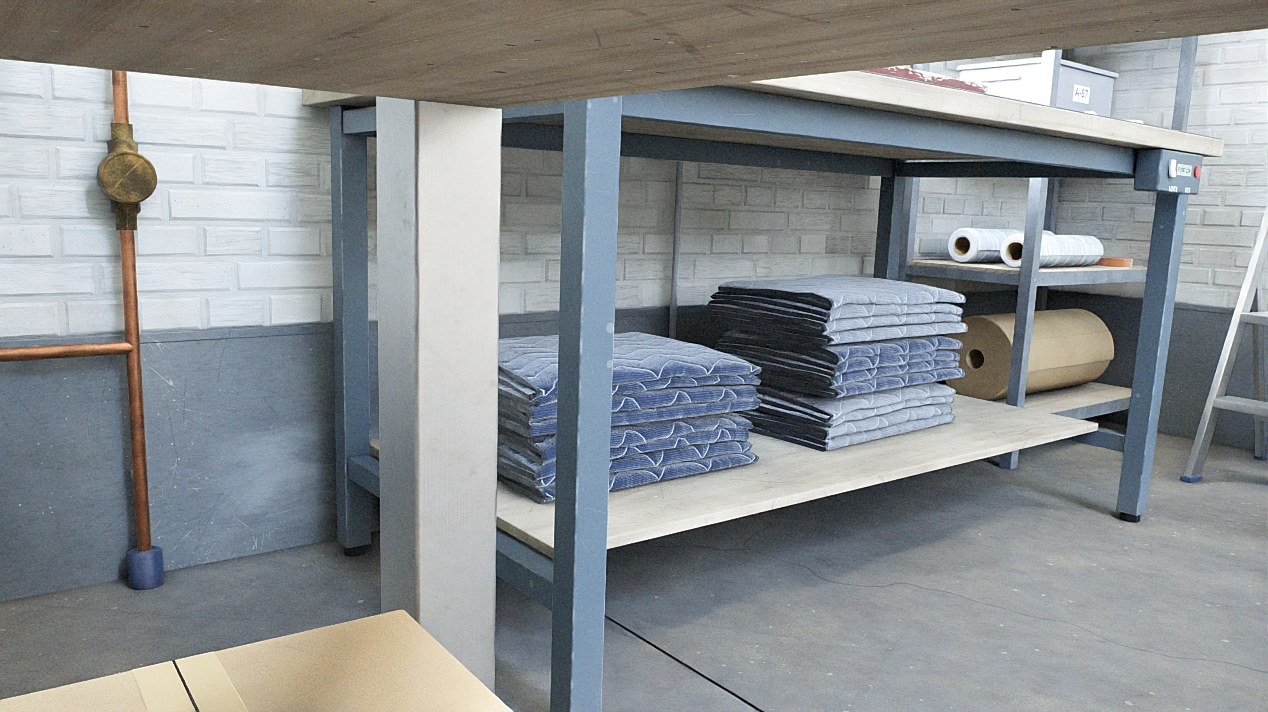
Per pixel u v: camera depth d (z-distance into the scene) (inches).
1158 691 55.08
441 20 13.74
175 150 63.21
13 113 57.16
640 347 67.98
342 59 18.13
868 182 107.82
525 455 59.64
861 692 53.85
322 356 71.60
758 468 68.04
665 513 57.33
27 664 53.07
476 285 27.54
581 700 47.52
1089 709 52.79
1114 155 73.21
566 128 43.56
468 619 29.21
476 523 28.84
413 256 26.32
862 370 75.09
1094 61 127.18
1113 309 127.82
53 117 58.48
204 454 67.37
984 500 91.34
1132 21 11.87
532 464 58.49
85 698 19.39
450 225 26.73
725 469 67.45
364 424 69.77
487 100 24.82
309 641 22.32
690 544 76.49
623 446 61.46
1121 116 125.00
